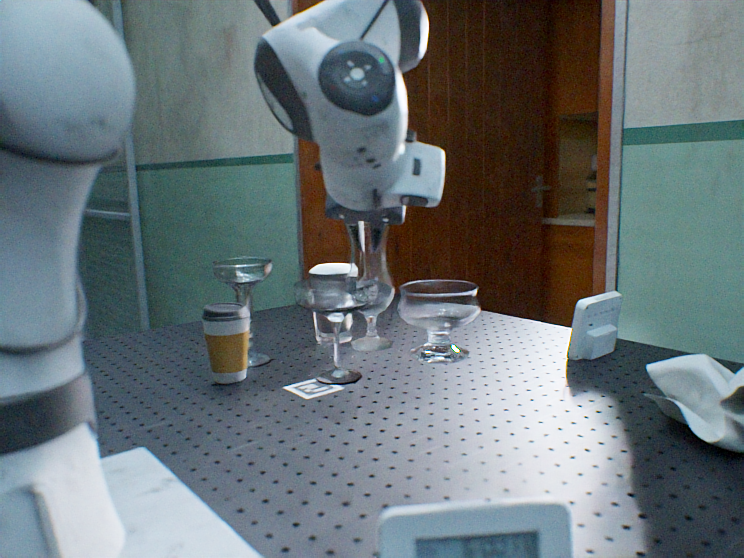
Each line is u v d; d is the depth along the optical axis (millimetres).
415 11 617
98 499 460
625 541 493
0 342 393
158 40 2661
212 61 2303
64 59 336
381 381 883
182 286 2796
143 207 3054
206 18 2297
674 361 706
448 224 2299
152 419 768
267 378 910
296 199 1968
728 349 1025
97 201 3629
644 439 674
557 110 2710
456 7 2204
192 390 868
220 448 681
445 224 2289
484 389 840
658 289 1104
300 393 844
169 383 900
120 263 3442
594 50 2544
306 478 609
